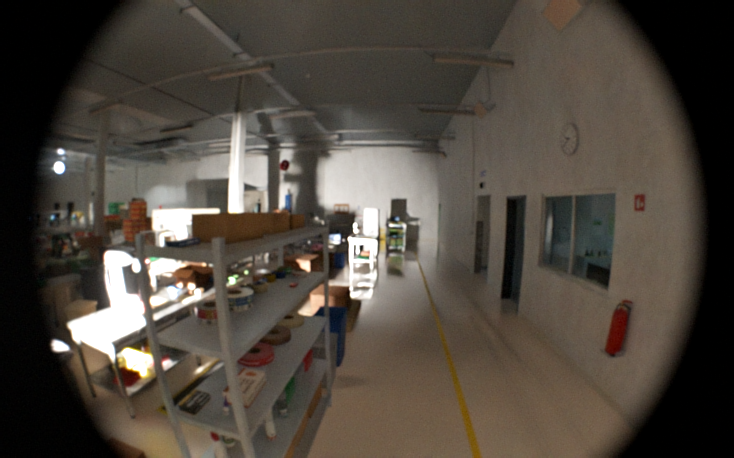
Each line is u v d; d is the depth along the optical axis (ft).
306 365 7.172
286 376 4.768
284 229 5.988
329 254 30.125
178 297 9.560
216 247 2.886
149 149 41.534
